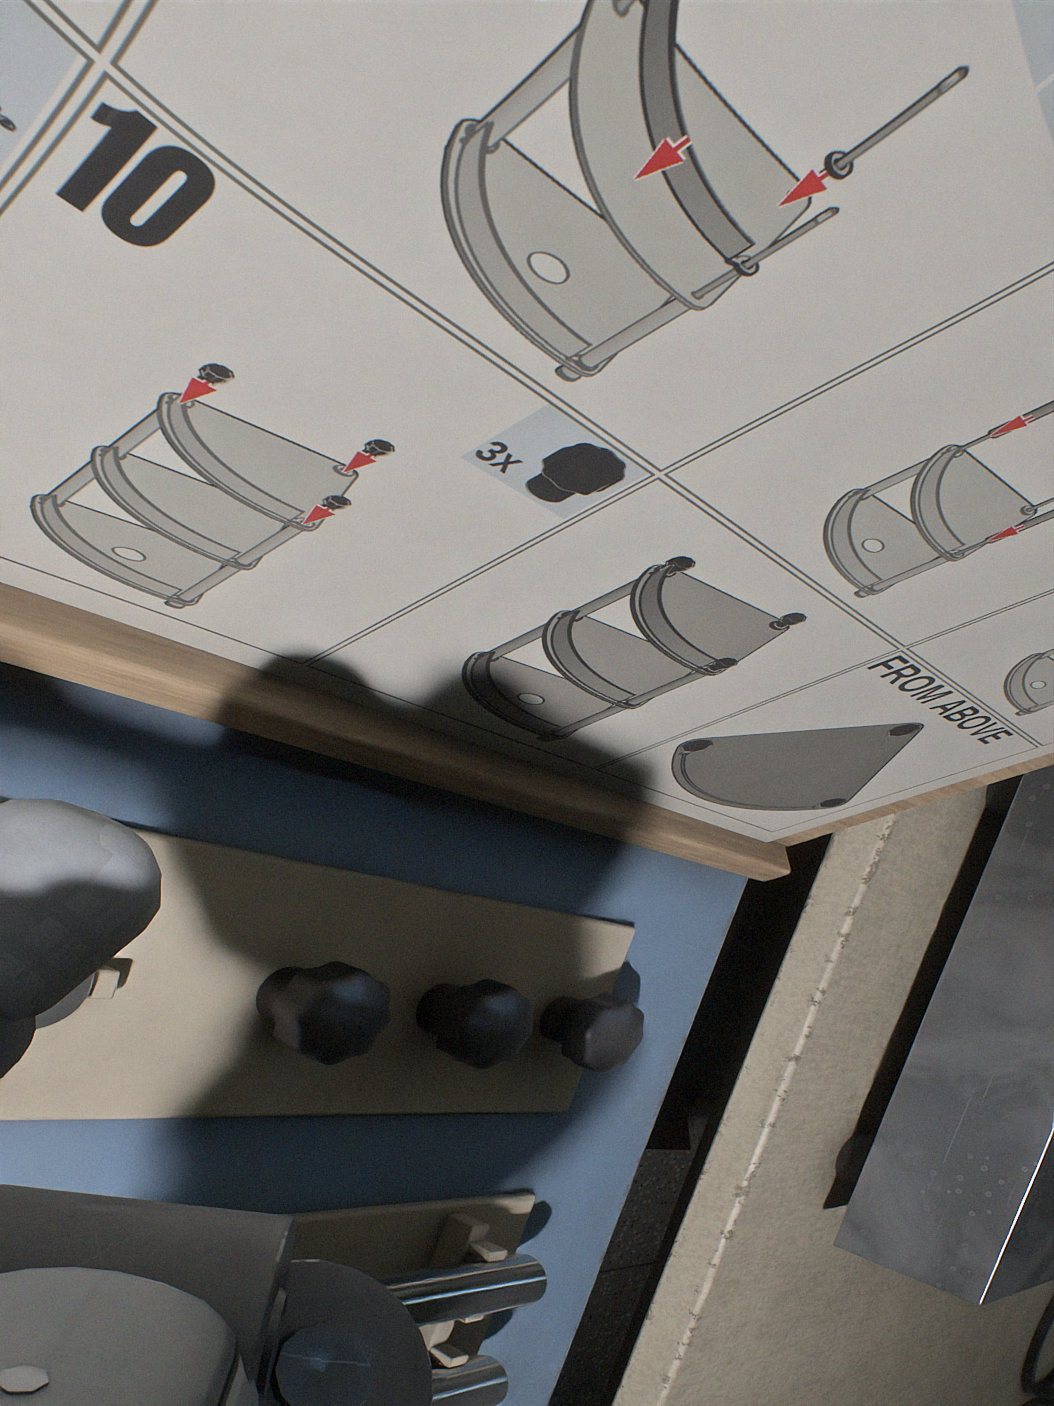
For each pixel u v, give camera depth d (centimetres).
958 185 15.3
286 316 16.0
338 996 28.5
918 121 14.4
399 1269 37.8
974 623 27.6
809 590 25.1
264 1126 32.4
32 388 16.7
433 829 33.2
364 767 30.7
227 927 28.7
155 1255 6.7
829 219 15.5
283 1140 33.1
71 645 22.0
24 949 11.4
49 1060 26.6
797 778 36.3
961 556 24.5
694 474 20.7
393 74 13.0
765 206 15.2
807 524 22.6
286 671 25.7
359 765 30.6
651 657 27.2
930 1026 53.5
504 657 26.3
